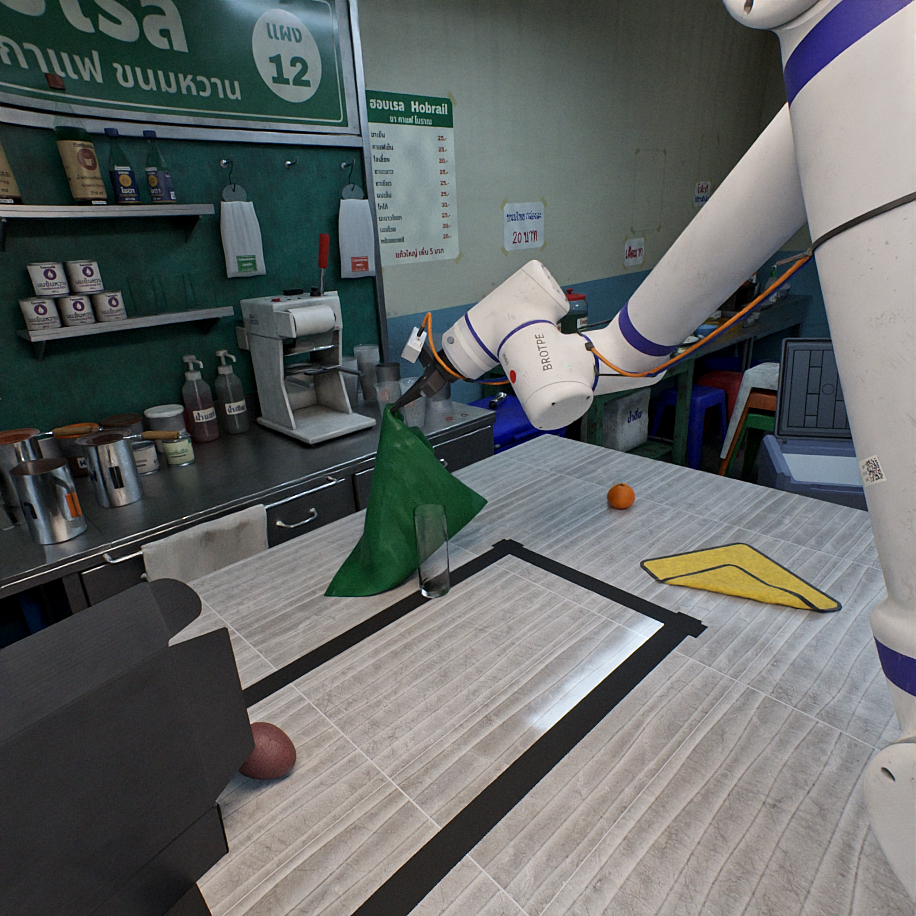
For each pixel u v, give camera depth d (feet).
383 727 2.612
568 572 3.638
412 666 2.950
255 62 6.247
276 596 3.585
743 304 13.505
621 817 2.176
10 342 5.436
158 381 6.317
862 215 1.302
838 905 1.937
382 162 8.009
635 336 2.847
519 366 2.946
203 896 2.021
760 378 10.038
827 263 1.412
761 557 3.682
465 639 3.113
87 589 4.395
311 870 2.064
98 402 5.994
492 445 7.099
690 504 4.394
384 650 3.072
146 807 1.866
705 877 1.985
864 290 1.325
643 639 3.048
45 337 5.120
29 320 5.194
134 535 4.538
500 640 3.092
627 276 12.377
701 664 2.866
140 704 1.804
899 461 1.323
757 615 3.183
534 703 2.689
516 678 2.837
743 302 14.004
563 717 2.607
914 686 1.360
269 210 6.696
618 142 11.202
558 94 9.901
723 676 2.788
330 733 2.600
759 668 2.825
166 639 1.845
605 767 2.369
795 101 1.432
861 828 2.137
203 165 6.156
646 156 11.872
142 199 5.864
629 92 11.088
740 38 13.099
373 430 6.530
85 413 5.941
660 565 3.653
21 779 1.596
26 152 5.253
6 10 5.064
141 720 1.813
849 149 1.311
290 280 7.030
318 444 6.197
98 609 1.731
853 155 1.306
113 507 5.009
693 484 4.706
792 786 2.266
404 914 1.921
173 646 1.863
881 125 1.265
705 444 13.275
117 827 1.807
